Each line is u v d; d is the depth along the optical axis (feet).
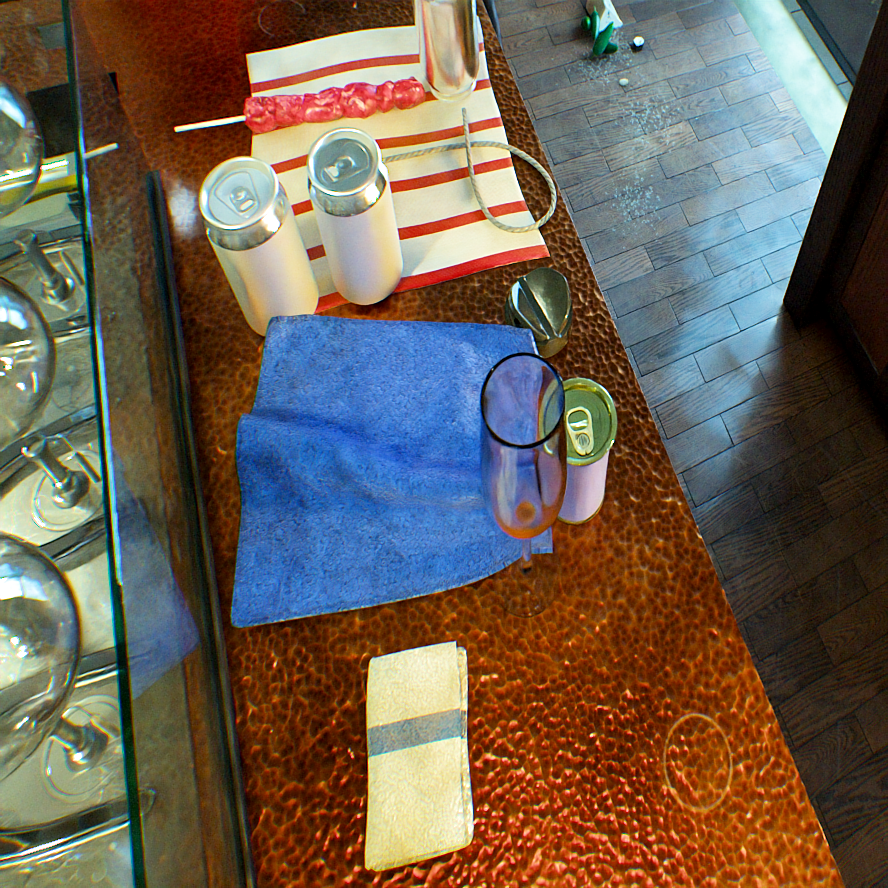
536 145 2.832
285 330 2.284
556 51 8.153
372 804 1.756
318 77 2.852
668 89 8.094
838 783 5.202
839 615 5.732
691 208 7.381
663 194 7.420
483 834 1.817
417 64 2.944
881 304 5.931
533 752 1.910
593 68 8.103
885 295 5.862
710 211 7.392
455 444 2.233
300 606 1.988
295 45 2.908
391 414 2.258
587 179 7.391
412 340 2.382
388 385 2.299
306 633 1.973
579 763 1.911
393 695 1.865
